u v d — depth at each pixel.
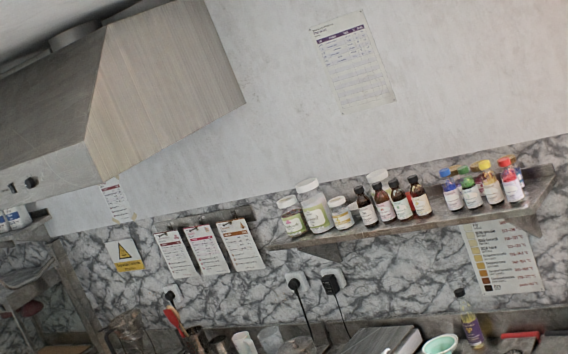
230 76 2.658
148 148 2.339
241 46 2.611
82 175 2.236
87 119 2.193
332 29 2.381
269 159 2.745
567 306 2.255
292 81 2.551
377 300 2.724
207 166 2.934
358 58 2.371
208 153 2.903
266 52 2.563
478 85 2.186
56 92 2.380
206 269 3.096
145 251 3.358
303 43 2.466
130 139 2.292
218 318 3.262
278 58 2.545
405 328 2.594
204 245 3.044
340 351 2.623
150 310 3.517
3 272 4.045
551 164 2.134
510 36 2.073
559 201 2.183
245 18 2.554
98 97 2.227
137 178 3.194
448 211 2.210
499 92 2.158
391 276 2.645
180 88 2.475
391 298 2.684
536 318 2.333
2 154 2.510
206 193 2.996
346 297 2.801
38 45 2.770
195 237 3.055
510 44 2.082
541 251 2.280
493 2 2.061
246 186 2.861
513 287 2.372
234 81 2.669
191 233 3.059
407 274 2.602
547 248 2.264
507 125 2.185
